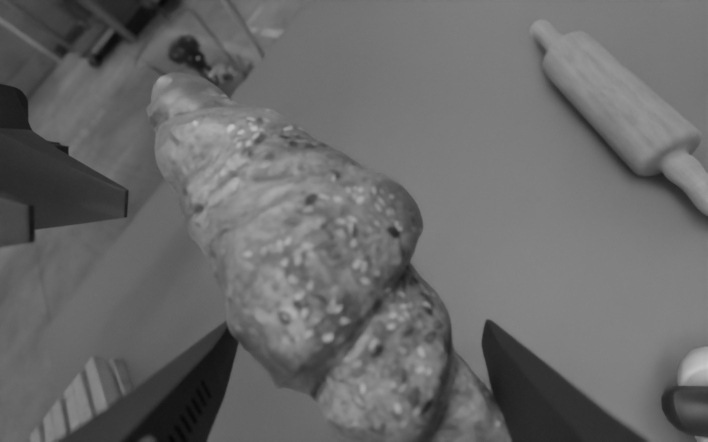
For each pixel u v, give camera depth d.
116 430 0.067
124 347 0.482
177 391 0.080
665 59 0.294
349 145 0.435
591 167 0.286
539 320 0.258
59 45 5.698
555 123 0.317
